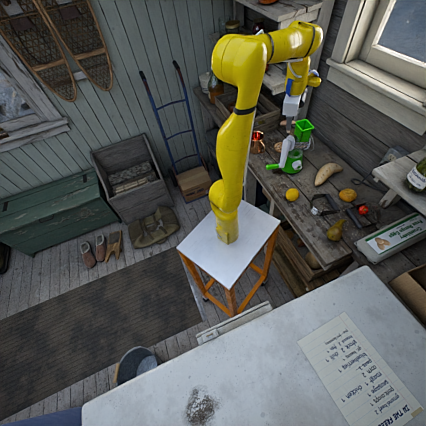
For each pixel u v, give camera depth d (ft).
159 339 5.436
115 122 6.284
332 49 3.652
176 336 5.440
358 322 2.526
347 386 2.236
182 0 4.952
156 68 5.697
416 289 2.531
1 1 4.043
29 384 5.254
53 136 5.947
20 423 3.527
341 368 2.316
